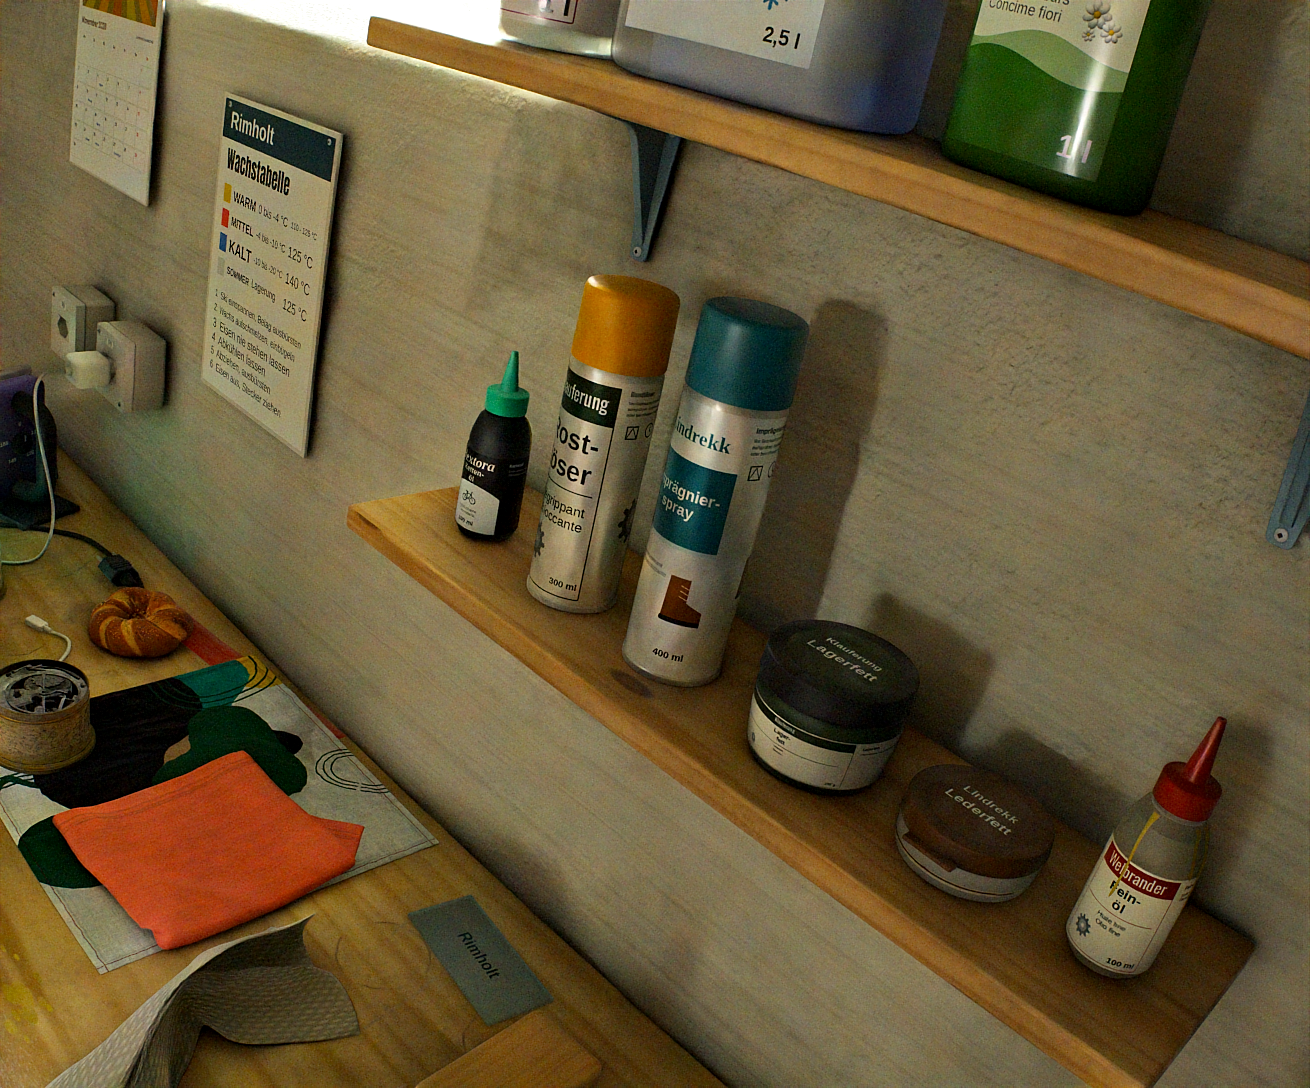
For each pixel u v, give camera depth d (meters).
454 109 0.915
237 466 1.256
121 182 1.334
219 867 0.959
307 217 1.062
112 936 0.876
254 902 0.928
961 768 0.615
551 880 1.000
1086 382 0.602
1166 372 0.572
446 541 0.798
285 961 0.886
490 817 1.048
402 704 1.110
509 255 0.894
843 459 0.724
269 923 0.930
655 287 0.696
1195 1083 0.620
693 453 0.639
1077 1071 0.493
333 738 1.163
